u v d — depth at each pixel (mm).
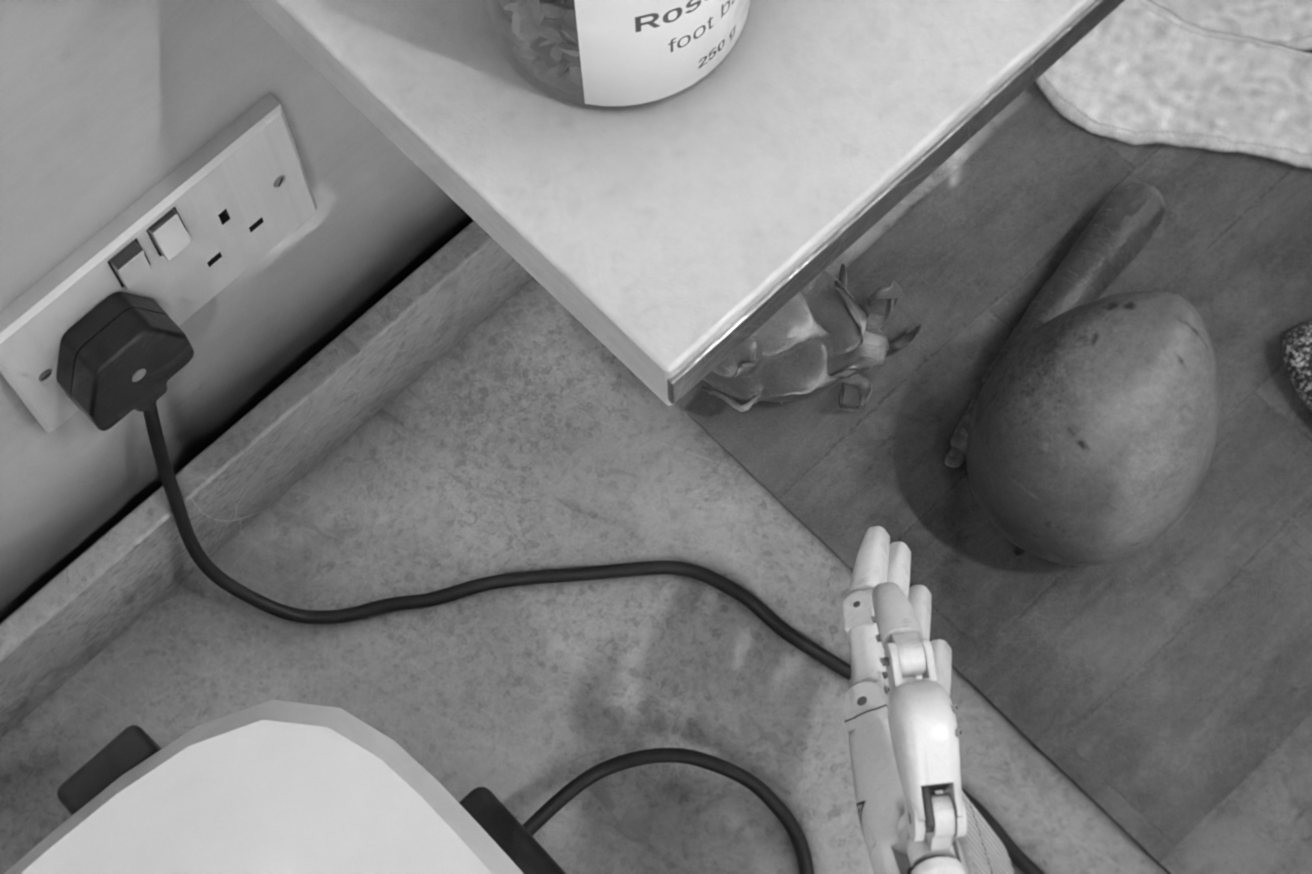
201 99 804
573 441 1027
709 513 1006
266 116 831
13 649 941
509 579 997
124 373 839
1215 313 1016
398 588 1007
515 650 990
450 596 997
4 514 921
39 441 898
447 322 1025
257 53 809
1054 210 1045
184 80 788
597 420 1030
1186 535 976
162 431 970
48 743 995
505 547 1010
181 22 761
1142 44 1058
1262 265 1023
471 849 766
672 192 636
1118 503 886
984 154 1060
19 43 706
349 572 1013
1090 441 878
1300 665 948
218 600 1014
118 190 808
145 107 782
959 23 648
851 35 650
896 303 1034
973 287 1033
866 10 653
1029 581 975
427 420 1039
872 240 1052
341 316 1017
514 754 971
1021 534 924
